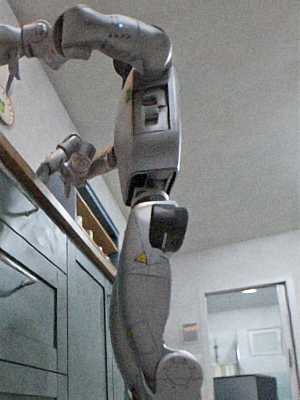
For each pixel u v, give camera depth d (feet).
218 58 7.531
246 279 15.112
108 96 8.463
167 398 1.860
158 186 2.697
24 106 6.795
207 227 14.350
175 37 7.120
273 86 8.159
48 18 6.801
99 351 3.704
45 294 2.675
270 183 11.577
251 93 8.343
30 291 2.466
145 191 2.537
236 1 6.489
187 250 16.390
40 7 6.618
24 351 2.283
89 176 3.567
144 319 1.969
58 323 2.795
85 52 2.129
